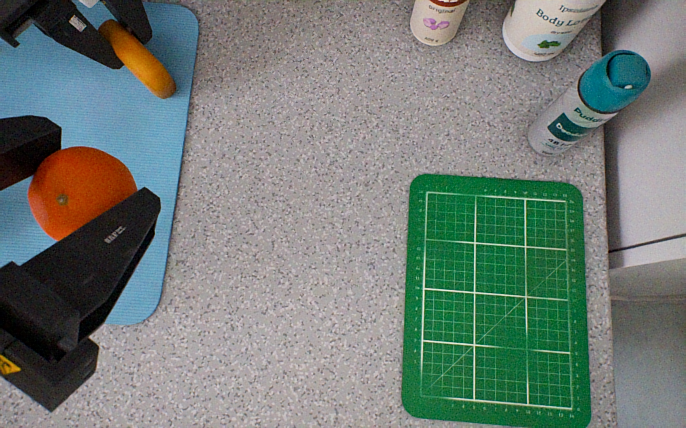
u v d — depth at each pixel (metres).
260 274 0.504
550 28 0.489
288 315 0.495
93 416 0.476
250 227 0.514
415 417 0.474
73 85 0.542
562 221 0.514
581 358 0.486
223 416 0.476
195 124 0.537
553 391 0.479
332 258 0.508
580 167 0.529
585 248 0.511
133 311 0.493
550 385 0.481
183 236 0.512
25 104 0.537
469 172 0.528
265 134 0.535
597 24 0.564
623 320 1.156
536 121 0.514
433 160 0.530
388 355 0.488
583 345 0.488
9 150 0.244
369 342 0.490
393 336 0.492
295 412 0.477
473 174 0.527
